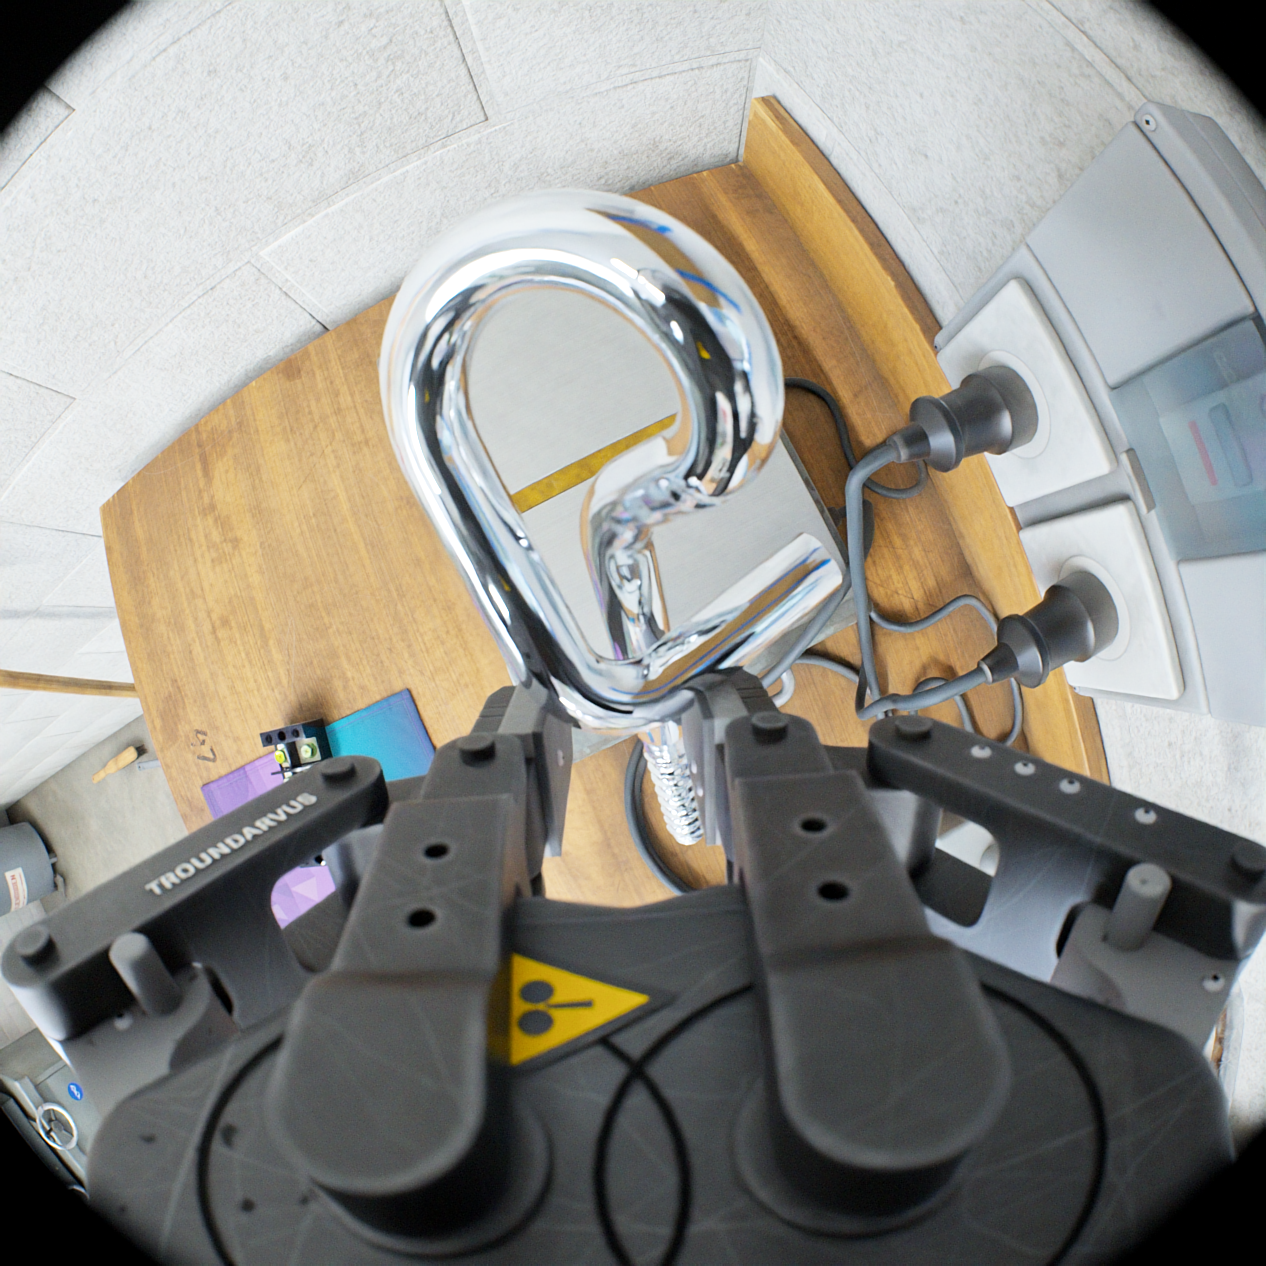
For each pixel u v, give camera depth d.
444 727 0.415
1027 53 0.131
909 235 0.308
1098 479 0.196
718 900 0.051
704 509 0.078
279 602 0.421
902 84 0.216
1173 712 0.242
